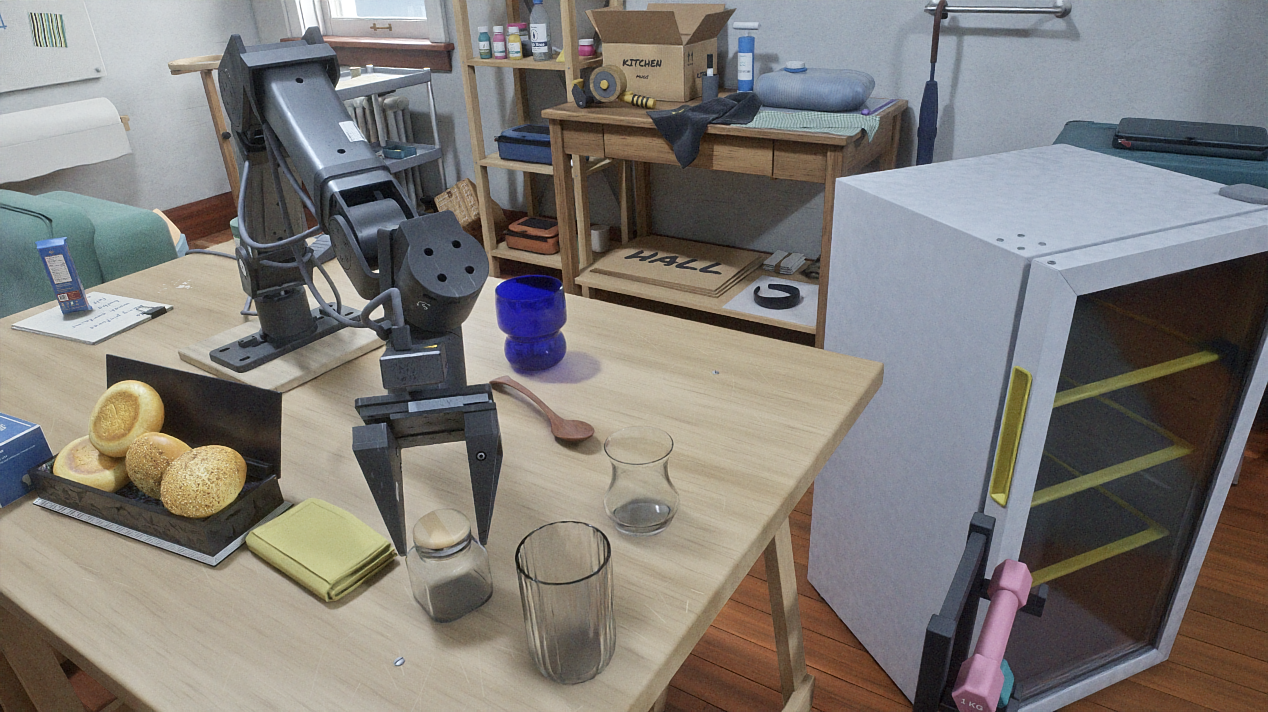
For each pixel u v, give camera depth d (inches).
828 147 83.43
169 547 28.69
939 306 44.87
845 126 85.22
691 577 26.63
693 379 38.40
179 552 28.50
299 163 27.99
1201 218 42.40
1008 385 41.20
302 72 29.11
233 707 22.65
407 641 24.61
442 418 24.62
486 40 114.04
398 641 24.62
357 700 22.73
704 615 25.63
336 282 51.21
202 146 151.90
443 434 25.97
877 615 57.55
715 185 117.36
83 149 126.13
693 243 117.59
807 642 61.57
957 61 93.98
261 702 22.77
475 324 44.81
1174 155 70.44
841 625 62.95
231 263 55.09
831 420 34.77
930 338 46.13
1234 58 80.47
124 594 26.83
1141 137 71.96
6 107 124.49
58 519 30.56
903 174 51.75
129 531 29.48
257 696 22.96
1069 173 50.68
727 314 99.05
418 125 143.69
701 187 118.71
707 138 90.70
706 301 101.36
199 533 27.65
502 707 22.36
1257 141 68.41
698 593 25.97
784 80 93.16
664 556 27.57
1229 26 79.66
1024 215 43.79
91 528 30.01
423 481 31.92
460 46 114.17
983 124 95.27
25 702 51.75
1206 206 44.11
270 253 37.78
